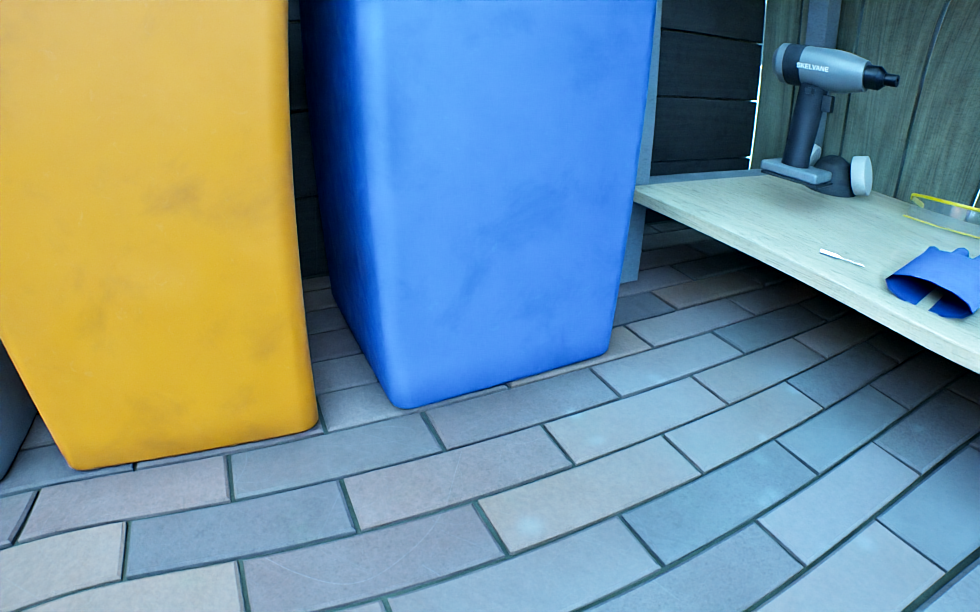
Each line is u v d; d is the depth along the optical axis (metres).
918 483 0.444
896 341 0.694
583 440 0.539
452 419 0.569
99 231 0.375
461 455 0.518
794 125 0.646
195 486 0.458
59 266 0.370
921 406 0.555
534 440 0.538
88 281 0.386
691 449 0.519
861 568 0.364
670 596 0.366
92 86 0.329
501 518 0.446
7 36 0.294
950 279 0.436
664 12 0.957
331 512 0.446
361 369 0.650
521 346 0.608
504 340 0.593
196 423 0.482
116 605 0.331
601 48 0.494
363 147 0.457
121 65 0.332
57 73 0.314
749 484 0.469
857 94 0.904
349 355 0.685
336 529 0.428
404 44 0.415
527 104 0.486
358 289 0.608
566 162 0.532
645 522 0.437
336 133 0.552
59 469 0.451
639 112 0.545
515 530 0.434
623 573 0.390
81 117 0.334
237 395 0.488
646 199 0.762
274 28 0.371
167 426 0.470
